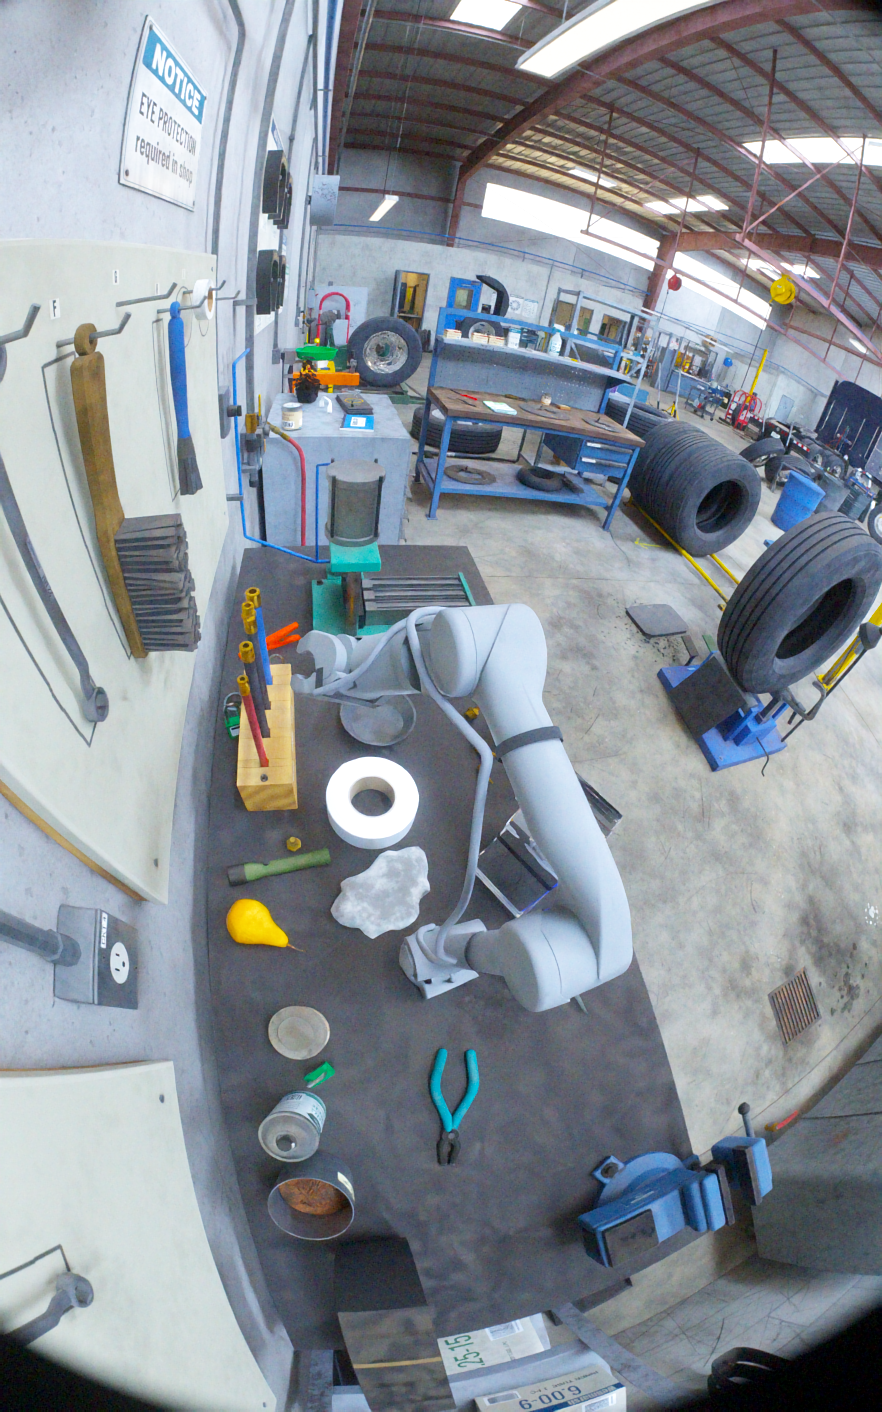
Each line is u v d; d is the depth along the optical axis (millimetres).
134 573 367
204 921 669
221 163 450
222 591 1122
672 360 12946
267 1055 464
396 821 718
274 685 819
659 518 3583
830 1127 482
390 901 644
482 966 348
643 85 3056
